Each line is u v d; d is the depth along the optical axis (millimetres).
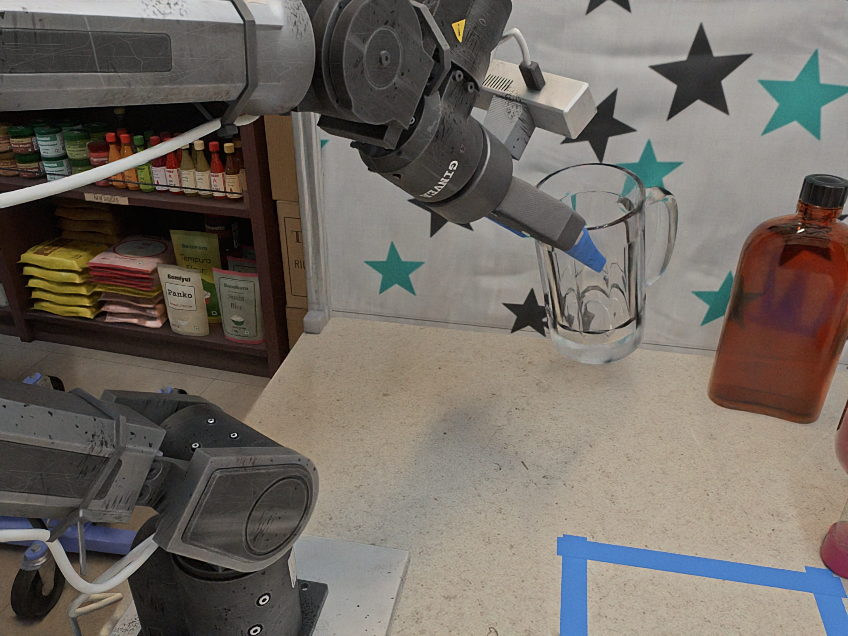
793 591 472
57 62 219
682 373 693
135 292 2252
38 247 2323
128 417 304
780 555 498
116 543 1564
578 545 504
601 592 470
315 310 764
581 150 644
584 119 436
